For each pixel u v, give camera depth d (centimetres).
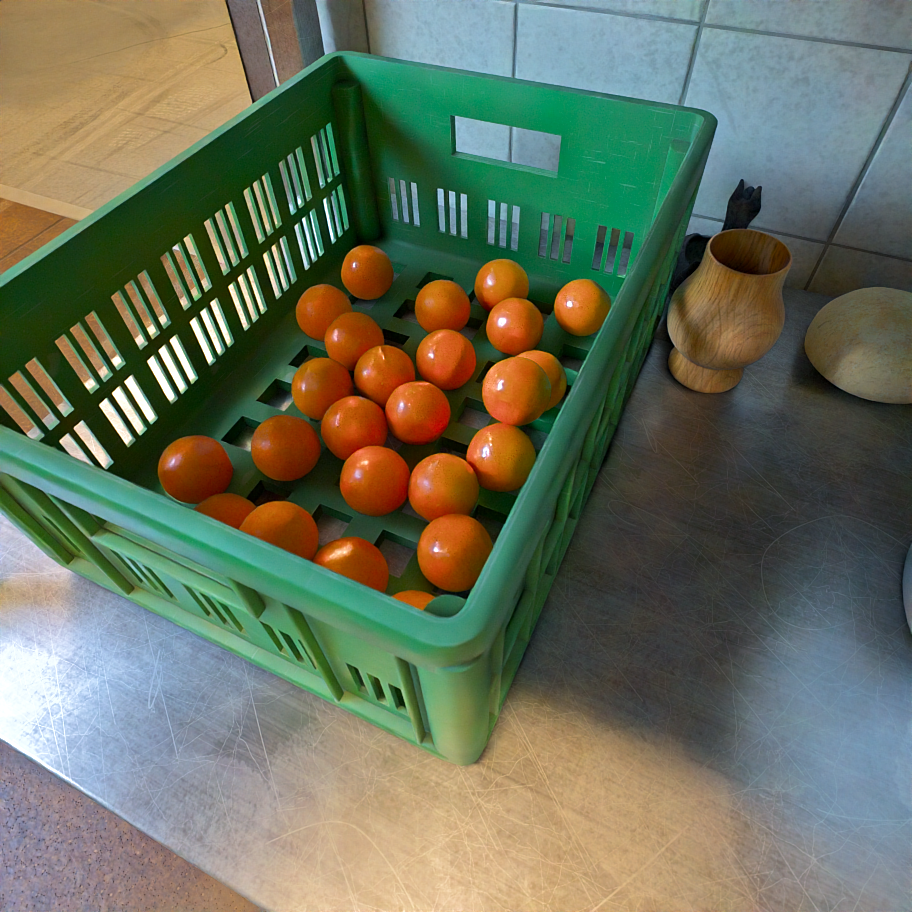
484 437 39.6
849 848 30.2
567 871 29.9
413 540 39.9
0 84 137.8
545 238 62.2
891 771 32.2
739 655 36.1
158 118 125.6
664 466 44.5
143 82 136.7
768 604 37.9
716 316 42.9
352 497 38.4
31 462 24.4
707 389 48.2
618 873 29.8
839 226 53.8
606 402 36.7
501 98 45.9
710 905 28.9
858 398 48.1
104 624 38.1
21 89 135.9
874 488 43.0
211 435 45.7
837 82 46.6
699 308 43.5
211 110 127.3
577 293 48.4
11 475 27.1
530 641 36.9
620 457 45.1
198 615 35.4
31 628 38.1
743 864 29.9
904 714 33.9
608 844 30.5
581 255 52.6
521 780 32.3
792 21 45.2
